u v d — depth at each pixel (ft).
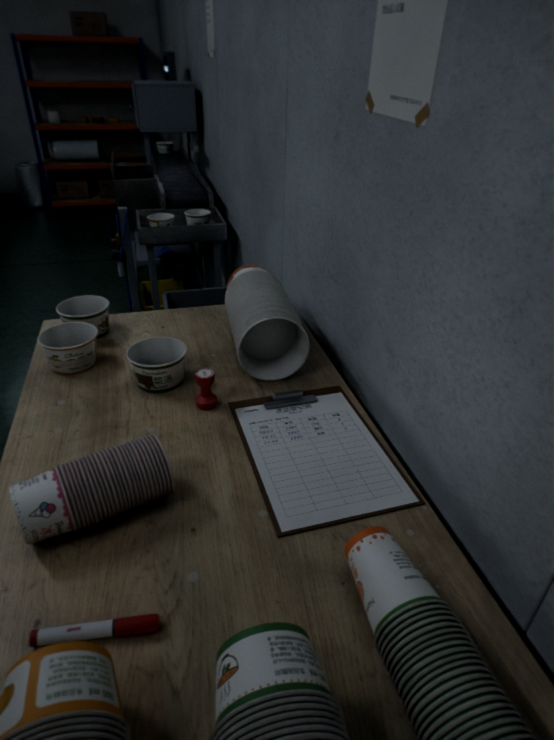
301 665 1.400
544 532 1.826
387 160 2.633
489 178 1.887
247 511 2.303
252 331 3.267
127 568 2.033
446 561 2.092
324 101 3.380
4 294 10.750
